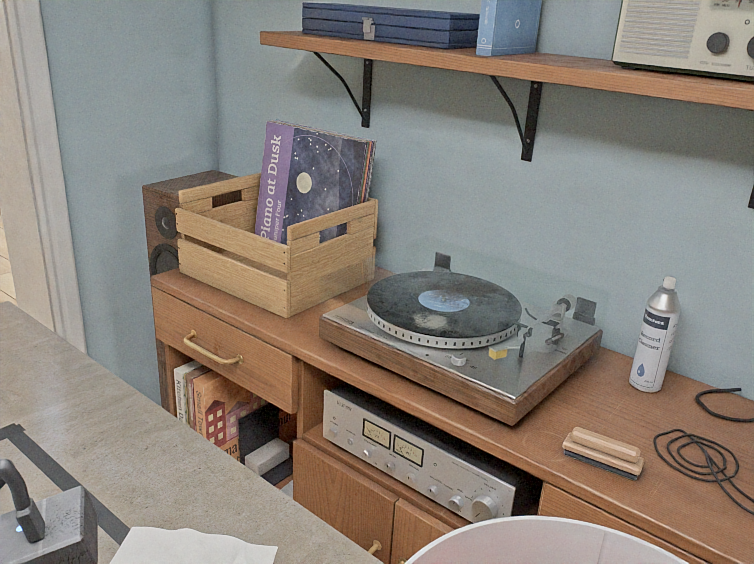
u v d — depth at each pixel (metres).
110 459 1.018
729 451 1.075
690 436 1.106
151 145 1.870
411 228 1.660
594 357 1.342
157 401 2.151
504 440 1.075
